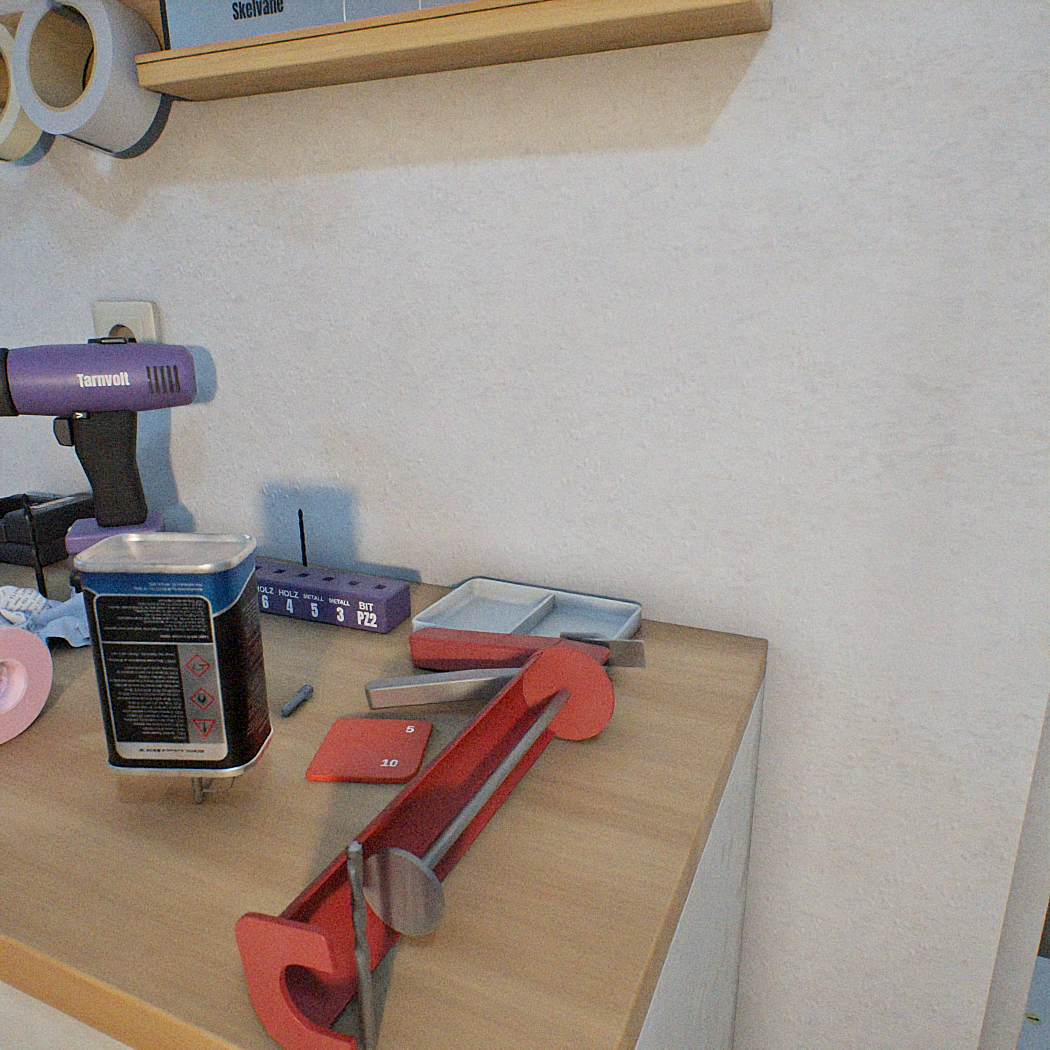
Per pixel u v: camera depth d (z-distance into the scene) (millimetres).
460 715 496
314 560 763
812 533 566
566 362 607
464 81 582
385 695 486
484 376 638
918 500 532
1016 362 489
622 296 577
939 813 582
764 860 651
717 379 565
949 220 484
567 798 416
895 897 613
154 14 654
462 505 679
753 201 525
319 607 627
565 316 598
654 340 576
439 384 657
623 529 624
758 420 561
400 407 678
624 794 419
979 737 556
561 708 460
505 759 388
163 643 365
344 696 520
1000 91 457
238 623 371
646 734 474
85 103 628
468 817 349
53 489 893
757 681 560
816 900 641
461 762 402
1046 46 444
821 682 592
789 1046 689
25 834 391
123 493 673
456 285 628
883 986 637
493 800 403
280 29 576
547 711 432
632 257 566
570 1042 282
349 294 670
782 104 503
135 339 773
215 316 734
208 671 368
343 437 711
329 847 381
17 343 854
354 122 626
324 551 755
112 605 360
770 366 548
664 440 592
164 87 628
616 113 545
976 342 495
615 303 580
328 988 294
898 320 509
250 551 380
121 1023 308
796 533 571
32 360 621
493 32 504
